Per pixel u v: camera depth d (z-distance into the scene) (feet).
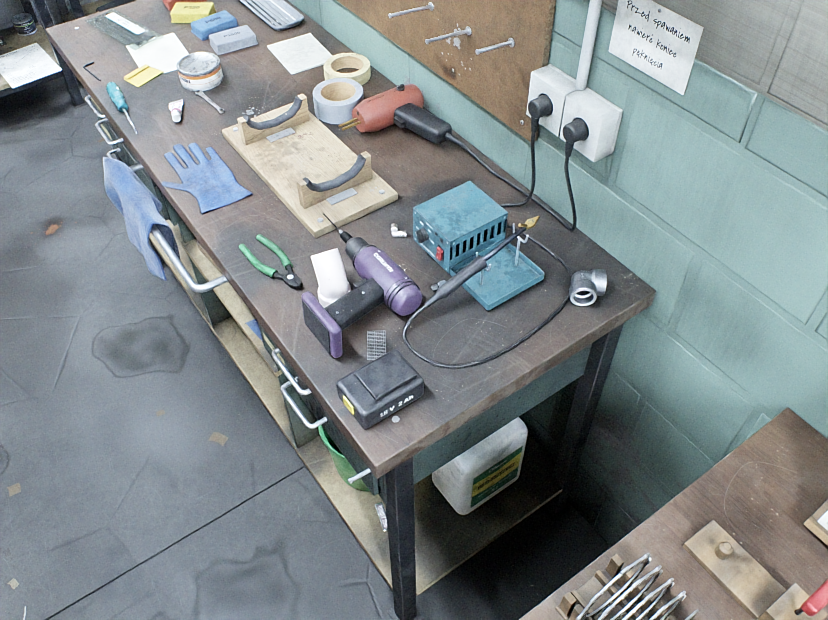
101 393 7.320
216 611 5.907
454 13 4.600
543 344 4.015
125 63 5.954
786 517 3.411
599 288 4.145
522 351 3.984
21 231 8.892
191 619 5.871
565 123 4.060
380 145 5.195
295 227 4.645
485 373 3.890
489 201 4.370
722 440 4.400
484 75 4.634
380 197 4.737
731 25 3.119
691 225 3.833
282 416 6.510
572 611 3.022
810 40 2.858
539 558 6.183
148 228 4.982
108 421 7.104
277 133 5.190
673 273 4.109
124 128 5.362
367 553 5.714
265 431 7.020
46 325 7.907
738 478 3.546
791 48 2.939
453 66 4.871
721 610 3.135
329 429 4.529
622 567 3.266
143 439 6.970
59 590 6.025
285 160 4.998
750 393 4.024
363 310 4.010
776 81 3.059
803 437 3.691
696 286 4.005
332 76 5.631
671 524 3.396
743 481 3.535
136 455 6.857
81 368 7.525
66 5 11.062
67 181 9.510
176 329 7.857
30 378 7.446
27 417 7.138
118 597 5.987
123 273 8.410
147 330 7.851
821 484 3.519
